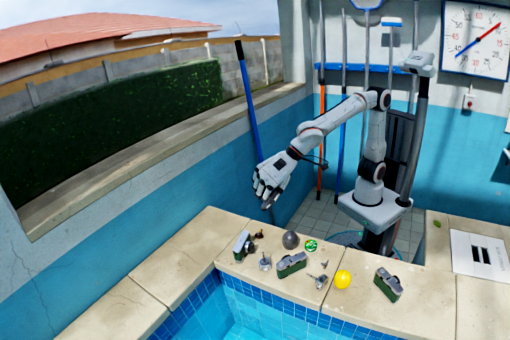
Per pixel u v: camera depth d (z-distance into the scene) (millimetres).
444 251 800
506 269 639
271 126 1718
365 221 1125
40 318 565
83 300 718
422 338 550
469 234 841
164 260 947
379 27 1707
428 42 1553
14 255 502
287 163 833
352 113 870
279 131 1839
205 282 952
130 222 881
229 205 1453
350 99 887
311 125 814
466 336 497
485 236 807
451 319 561
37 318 556
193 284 855
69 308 666
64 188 763
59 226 632
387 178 1271
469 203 1927
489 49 1262
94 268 757
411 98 1725
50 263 608
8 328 461
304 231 2218
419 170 2100
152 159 925
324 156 2606
